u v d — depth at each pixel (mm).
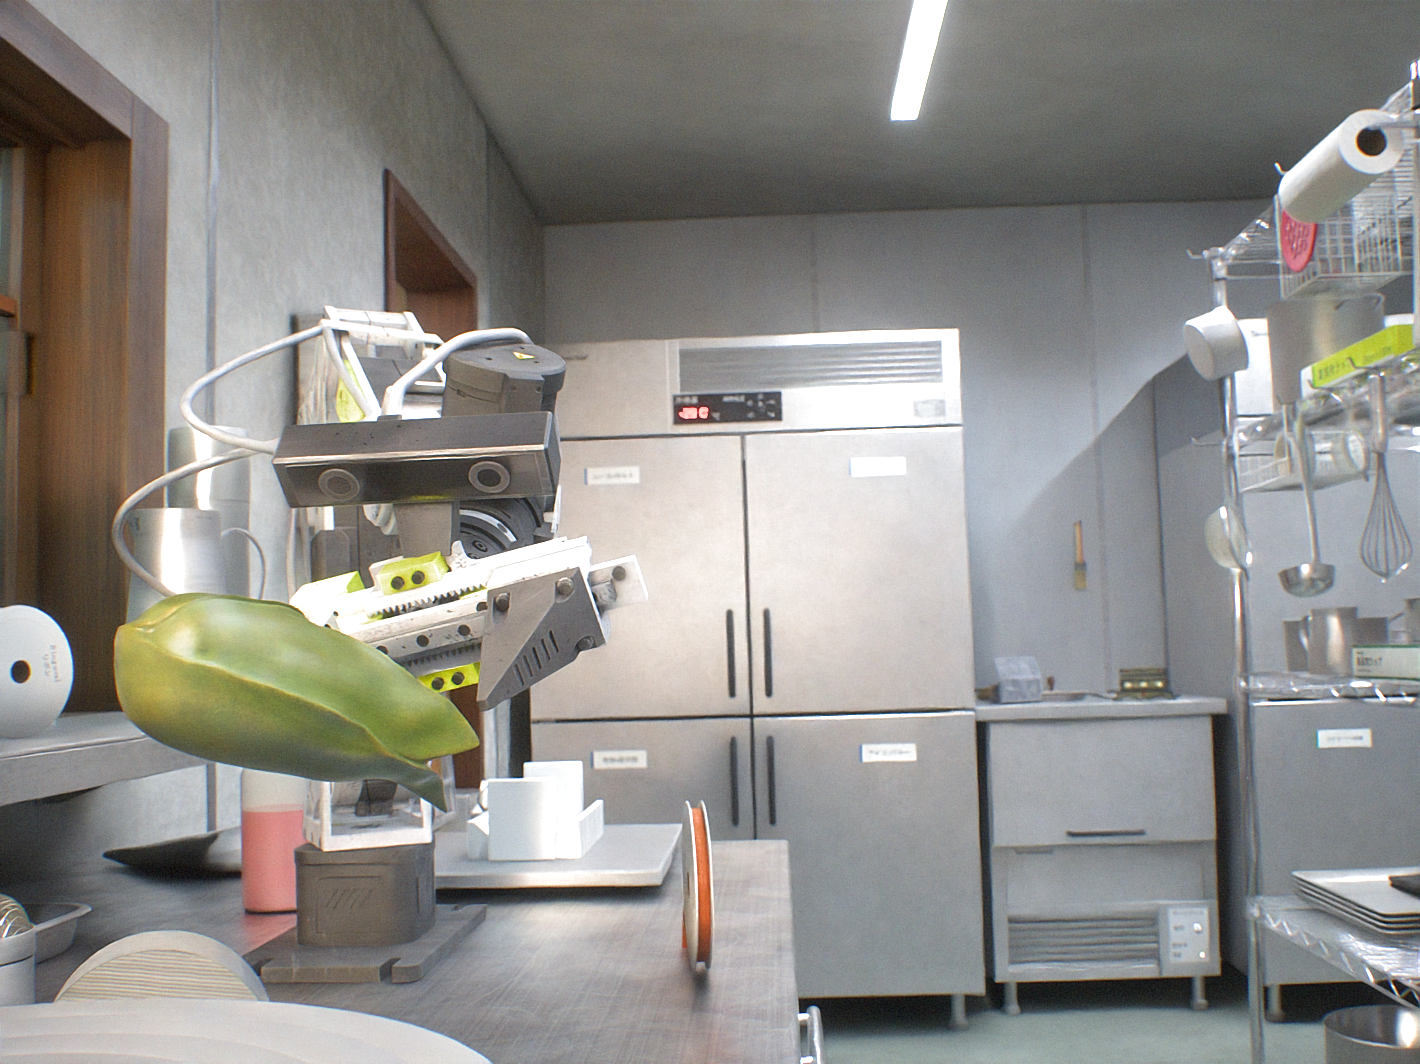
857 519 3672
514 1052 700
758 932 984
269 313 2021
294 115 2148
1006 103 3637
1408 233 2449
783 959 896
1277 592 3602
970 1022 3715
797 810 3622
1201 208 4491
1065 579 4422
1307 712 3574
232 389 1871
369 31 2578
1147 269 4485
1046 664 4404
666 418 3718
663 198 4349
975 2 3045
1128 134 3880
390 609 616
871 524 3669
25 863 1306
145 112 1600
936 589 3647
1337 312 2274
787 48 3266
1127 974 3738
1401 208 2366
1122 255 4492
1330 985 3932
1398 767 3552
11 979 673
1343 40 3263
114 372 1549
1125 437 4447
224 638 469
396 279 3300
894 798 3611
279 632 488
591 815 1295
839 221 4547
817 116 3700
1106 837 3740
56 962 926
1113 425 4452
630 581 598
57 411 1549
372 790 932
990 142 3925
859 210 4525
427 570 607
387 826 967
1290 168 4186
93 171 1569
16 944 676
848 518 3673
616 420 3724
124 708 471
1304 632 2313
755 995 805
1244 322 3660
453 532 620
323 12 2302
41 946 918
